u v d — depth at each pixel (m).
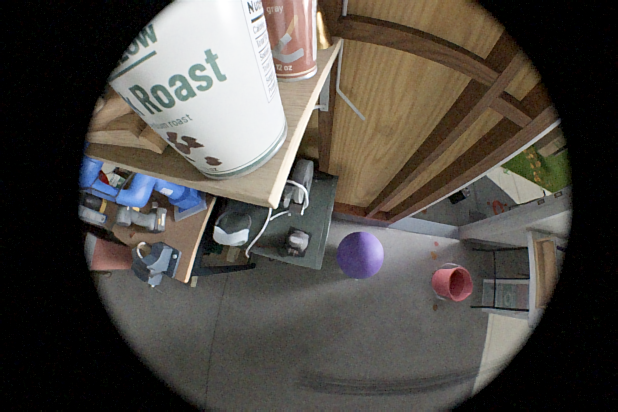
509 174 1.780
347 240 1.132
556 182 1.851
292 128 0.131
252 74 0.063
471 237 1.266
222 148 0.082
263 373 0.929
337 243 1.404
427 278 1.286
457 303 1.178
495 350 0.911
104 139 0.112
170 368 0.793
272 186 0.109
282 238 0.634
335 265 1.330
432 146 0.471
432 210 1.550
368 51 0.309
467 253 1.371
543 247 0.606
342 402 0.839
